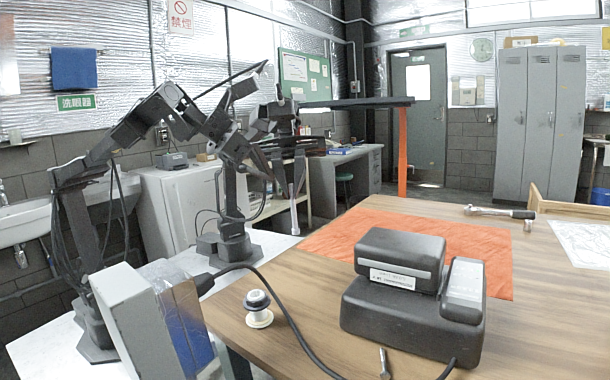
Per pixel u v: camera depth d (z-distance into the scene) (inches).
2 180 44.76
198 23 80.60
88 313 21.80
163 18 71.04
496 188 119.21
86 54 53.75
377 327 13.17
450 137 147.01
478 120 136.10
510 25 114.57
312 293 18.49
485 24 124.78
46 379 16.97
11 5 41.05
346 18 151.41
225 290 19.19
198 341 11.63
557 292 15.08
